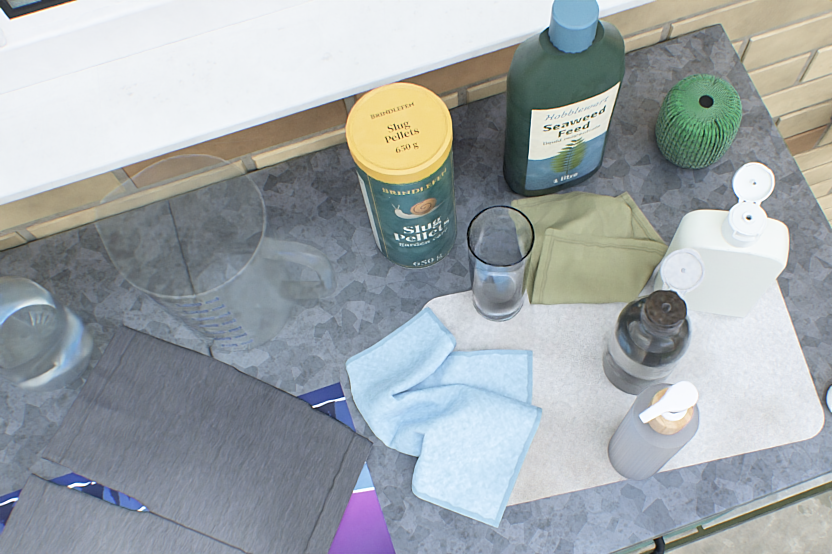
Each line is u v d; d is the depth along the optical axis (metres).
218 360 0.838
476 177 0.900
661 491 0.796
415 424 0.785
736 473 0.801
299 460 0.803
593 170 0.882
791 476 0.799
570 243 0.857
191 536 0.783
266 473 0.800
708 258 0.737
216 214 0.891
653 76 0.935
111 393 0.826
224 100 0.775
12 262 0.877
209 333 0.777
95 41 0.748
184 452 0.808
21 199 0.825
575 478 0.798
